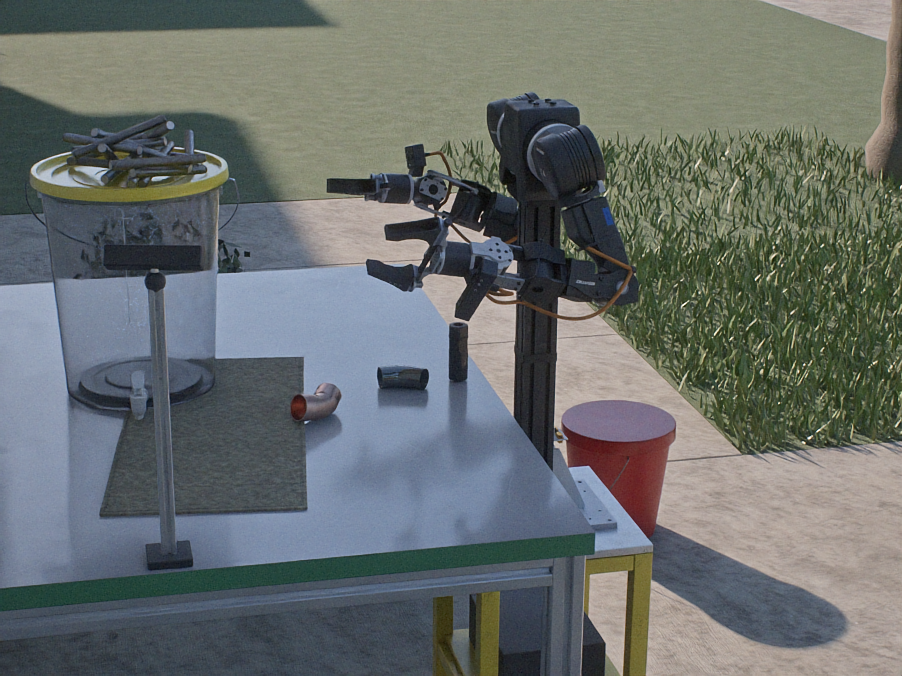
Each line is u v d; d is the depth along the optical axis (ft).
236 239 21.707
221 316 10.695
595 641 10.151
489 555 7.637
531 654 10.034
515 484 8.235
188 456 8.493
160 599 7.370
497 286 8.666
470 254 8.720
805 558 13.085
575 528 7.766
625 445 12.856
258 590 7.465
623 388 16.632
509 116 9.384
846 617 12.180
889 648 11.756
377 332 10.423
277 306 10.904
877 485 14.436
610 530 9.946
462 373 9.566
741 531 13.537
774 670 11.453
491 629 9.687
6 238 21.644
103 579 7.244
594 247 8.940
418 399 9.328
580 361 17.376
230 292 11.182
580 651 7.953
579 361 17.376
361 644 11.736
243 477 8.249
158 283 6.967
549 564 7.762
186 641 11.752
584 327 18.434
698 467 14.769
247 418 8.994
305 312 10.790
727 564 12.973
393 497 8.075
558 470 10.030
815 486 14.403
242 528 7.730
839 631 11.981
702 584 12.651
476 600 9.718
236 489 8.112
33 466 8.387
